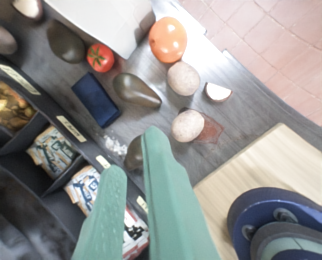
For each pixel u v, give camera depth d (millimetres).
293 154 333
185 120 331
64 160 420
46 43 434
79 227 419
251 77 413
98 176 411
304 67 1103
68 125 406
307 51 1095
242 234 325
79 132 417
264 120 354
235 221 326
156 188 66
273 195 319
